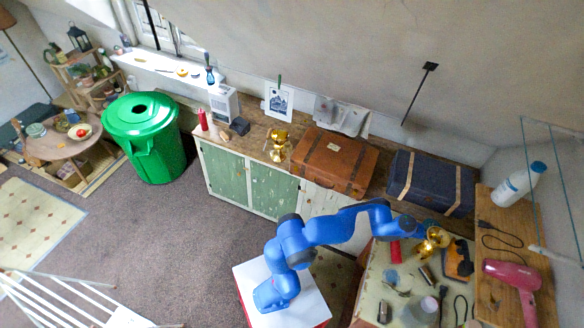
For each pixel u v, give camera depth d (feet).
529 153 4.936
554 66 2.478
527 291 3.229
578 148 3.876
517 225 3.975
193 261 7.718
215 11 4.008
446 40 2.671
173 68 7.923
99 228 8.204
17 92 9.998
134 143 7.598
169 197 8.956
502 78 3.014
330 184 5.925
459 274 4.686
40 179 9.177
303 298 5.205
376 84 4.710
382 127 6.940
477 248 3.732
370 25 2.889
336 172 5.729
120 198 8.859
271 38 4.296
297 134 7.070
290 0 2.958
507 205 4.087
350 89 5.592
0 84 9.475
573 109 3.143
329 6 2.804
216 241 8.105
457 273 4.704
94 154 9.904
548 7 1.861
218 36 5.176
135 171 9.538
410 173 5.781
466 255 4.677
